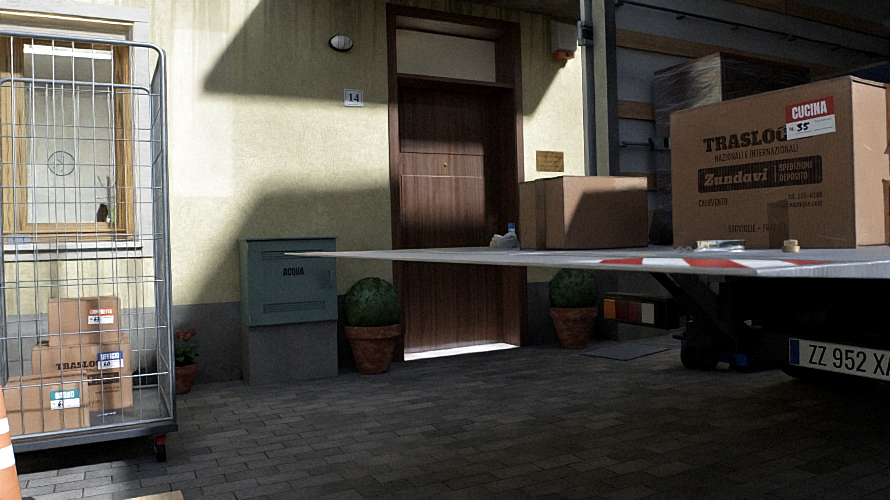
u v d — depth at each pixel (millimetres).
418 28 5179
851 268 762
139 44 2618
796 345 2638
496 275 5533
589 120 3295
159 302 3214
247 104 4354
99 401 2925
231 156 4306
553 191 1807
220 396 3860
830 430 2868
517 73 5324
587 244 1799
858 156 1303
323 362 4333
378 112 4783
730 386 3766
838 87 1308
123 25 4062
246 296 4131
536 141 5422
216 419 3353
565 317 5105
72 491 2377
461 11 5101
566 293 5100
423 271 5215
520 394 3741
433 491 2331
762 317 2788
